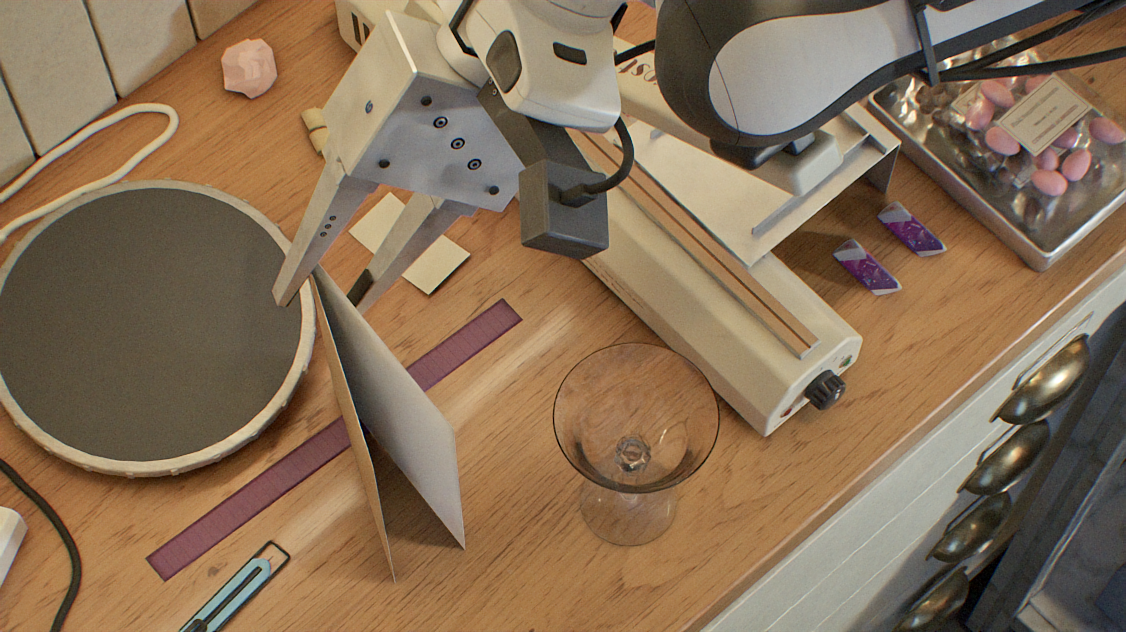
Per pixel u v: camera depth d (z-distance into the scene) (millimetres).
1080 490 1979
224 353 1514
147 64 1610
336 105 1268
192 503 1508
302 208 1589
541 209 1158
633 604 1479
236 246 1543
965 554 1979
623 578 1486
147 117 1617
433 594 1483
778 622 1701
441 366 1543
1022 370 1639
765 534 1497
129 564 1492
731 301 1487
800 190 1282
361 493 1510
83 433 1493
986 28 1131
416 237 1331
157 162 1603
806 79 1121
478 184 1289
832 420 1526
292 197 1592
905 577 1988
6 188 1596
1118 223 1579
